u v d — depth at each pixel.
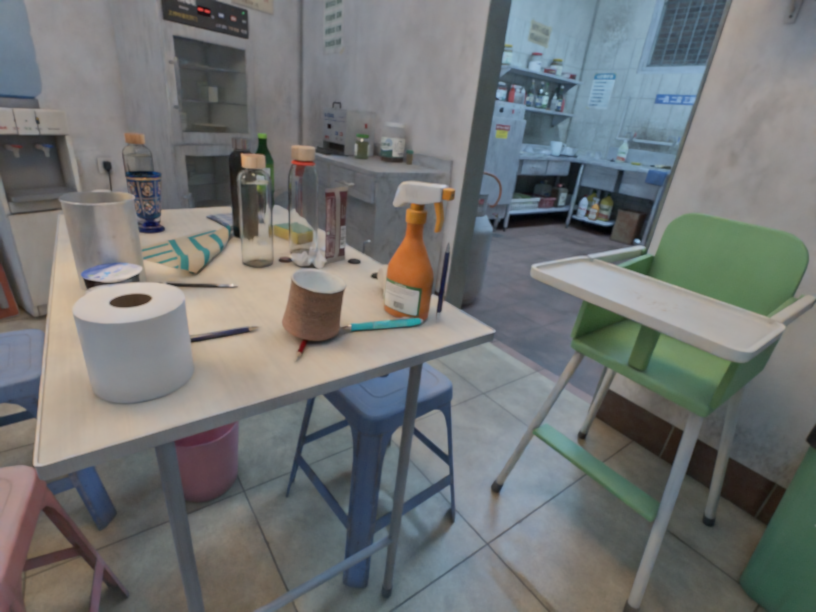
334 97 2.933
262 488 1.225
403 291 0.681
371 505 0.934
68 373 0.489
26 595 0.900
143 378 0.446
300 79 3.296
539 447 1.496
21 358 0.950
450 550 1.101
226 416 0.458
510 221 5.102
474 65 1.883
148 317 0.427
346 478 1.288
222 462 1.137
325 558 1.050
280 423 1.484
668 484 0.920
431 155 2.219
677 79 4.334
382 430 0.890
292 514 1.155
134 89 2.189
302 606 0.941
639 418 1.538
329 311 0.586
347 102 2.806
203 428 0.447
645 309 0.777
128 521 1.086
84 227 0.641
